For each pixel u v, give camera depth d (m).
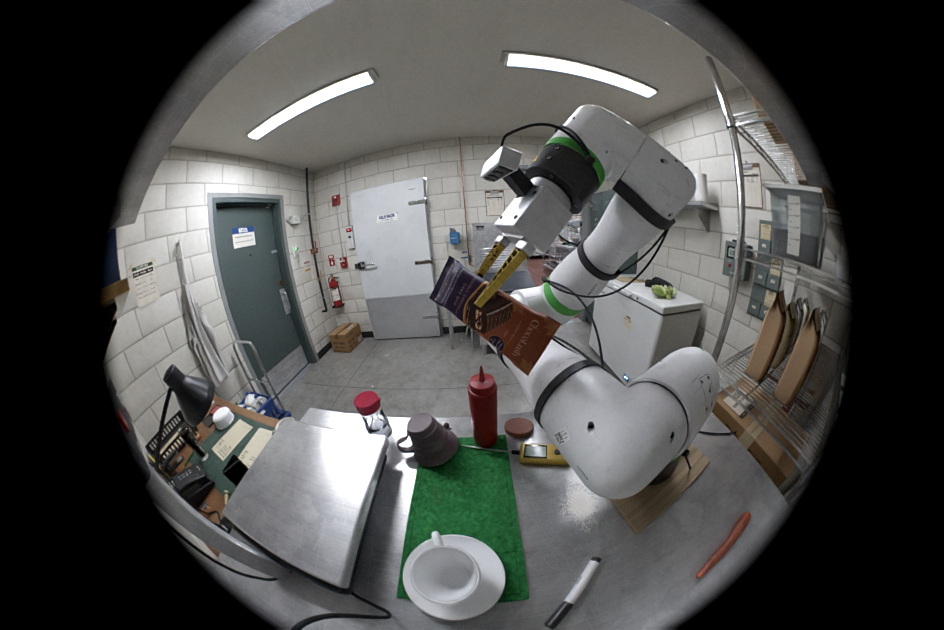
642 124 1.343
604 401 0.204
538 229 0.254
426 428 0.372
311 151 1.598
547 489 0.308
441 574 0.158
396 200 2.335
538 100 1.335
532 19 0.449
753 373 0.274
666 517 0.169
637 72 0.654
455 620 0.088
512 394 1.793
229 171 0.893
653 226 0.255
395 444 0.432
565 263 0.454
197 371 0.705
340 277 2.725
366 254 2.539
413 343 2.805
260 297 1.594
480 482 0.337
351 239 2.527
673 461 0.222
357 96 1.001
